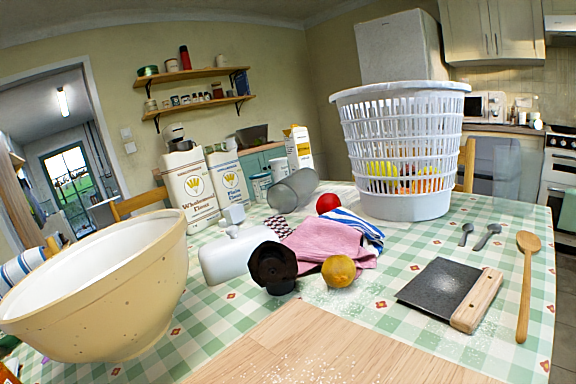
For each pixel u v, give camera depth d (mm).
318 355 242
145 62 1542
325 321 282
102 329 207
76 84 2005
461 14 1291
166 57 1644
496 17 1144
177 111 1858
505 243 391
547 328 226
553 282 284
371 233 445
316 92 2923
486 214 506
